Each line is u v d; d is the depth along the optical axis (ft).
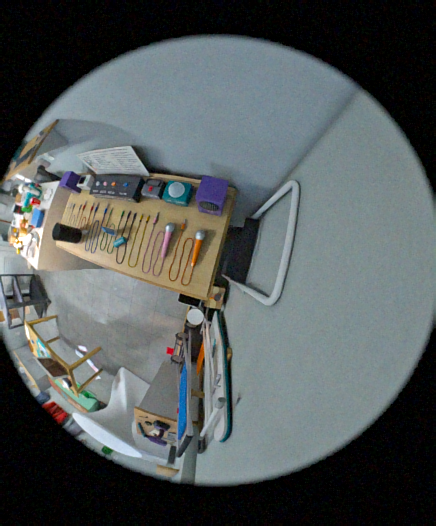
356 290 0.503
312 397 0.459
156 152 1.866
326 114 0.621
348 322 0.492
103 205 2.441
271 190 2.282
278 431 0.472
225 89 0.720
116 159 1.797
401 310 0.224
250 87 0.648
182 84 0.680
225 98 0.829
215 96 0.819
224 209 2.452
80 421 1.462
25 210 1.855
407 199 0.213
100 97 0.608
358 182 0.531
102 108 0.799
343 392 0.310
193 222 2.440
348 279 0.576
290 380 0.708
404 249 0.254
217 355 2.579
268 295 1.616
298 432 0.347
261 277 2.041
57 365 2.550
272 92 0.639
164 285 2.461
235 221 4.491
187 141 1.563
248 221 2.955
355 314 0.466
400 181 0.230
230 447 0.726
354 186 0.571
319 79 0.310
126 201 2.417
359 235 0.539
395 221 0.301
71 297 5.188
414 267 0.197
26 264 4.467
